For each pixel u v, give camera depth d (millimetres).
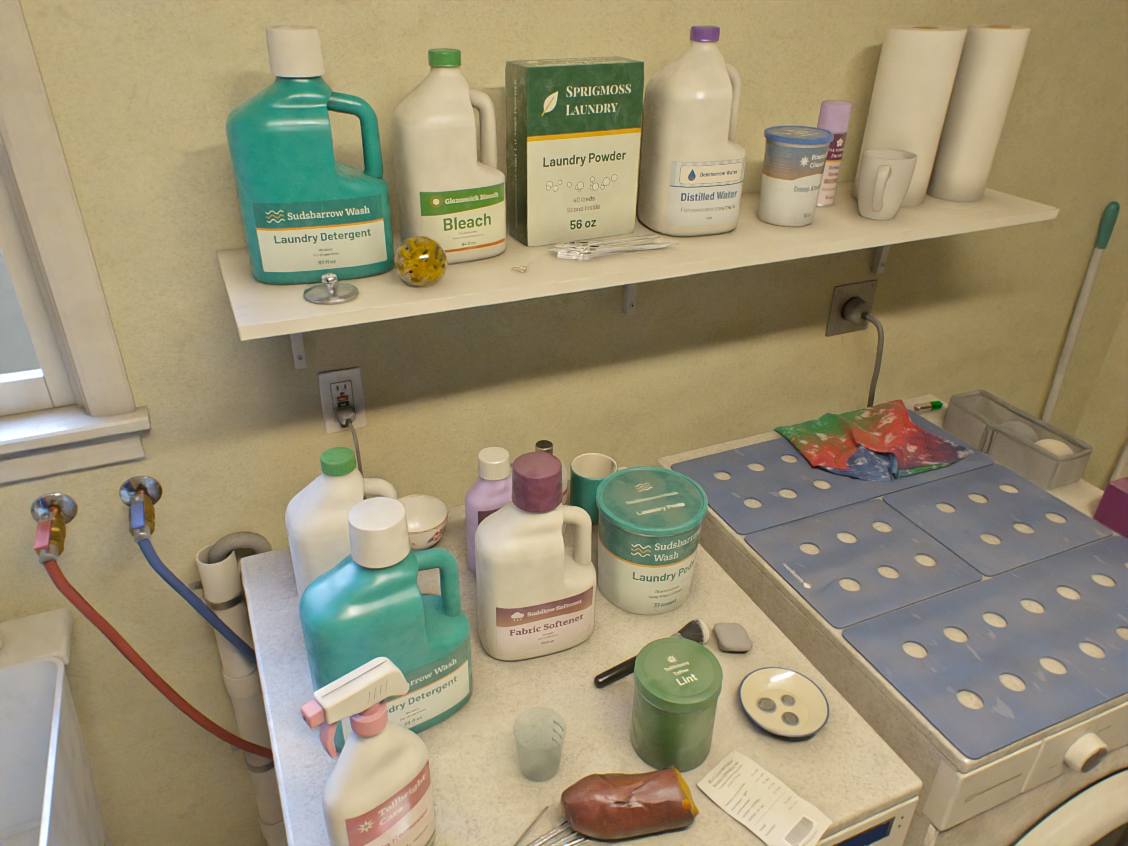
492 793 940
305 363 1324
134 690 1505
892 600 1224
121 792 1600
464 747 993
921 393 2039
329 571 929
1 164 1081
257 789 1652
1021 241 1926
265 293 1065
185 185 1154
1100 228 1987
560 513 1039
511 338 1484
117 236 1149
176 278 1205
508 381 1524
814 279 1718
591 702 1054
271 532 1467
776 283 1681
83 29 1029
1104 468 2353
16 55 1003
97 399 1229
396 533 884
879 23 1494
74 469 1260
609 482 1203
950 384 2069
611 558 1169
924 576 1273
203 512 1396
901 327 1897
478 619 1126
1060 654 1139
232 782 1705
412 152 1088
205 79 1105
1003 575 1279
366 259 1105
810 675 1101
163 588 1432
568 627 1106
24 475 1234
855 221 1390
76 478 1282
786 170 1314
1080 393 2325
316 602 900
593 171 1233
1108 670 1116
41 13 1006
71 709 1249
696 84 1195
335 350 1356
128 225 1148
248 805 1754
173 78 1090
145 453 1308
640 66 1192
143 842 1682
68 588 1206
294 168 1018
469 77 1242
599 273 1153
